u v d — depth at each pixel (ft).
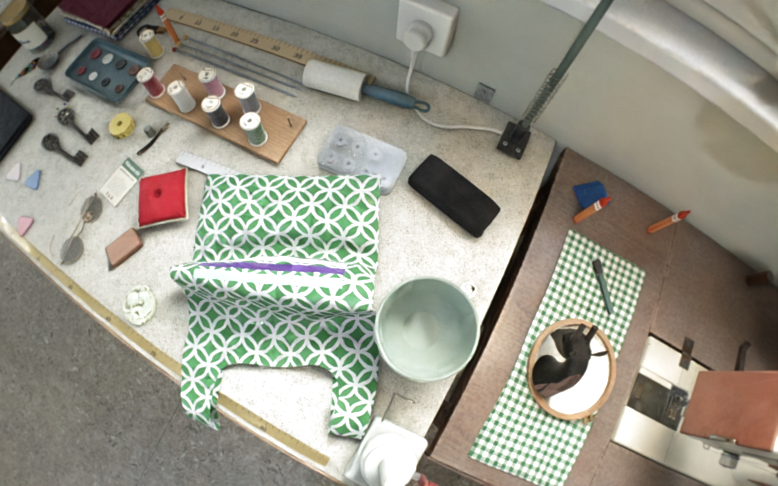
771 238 1.548
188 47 2.122
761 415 0.959
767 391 0.980
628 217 1.878
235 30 2.153
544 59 1.564
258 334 1.705
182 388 1.628
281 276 1.553
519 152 1.933
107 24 2.023
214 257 1.793
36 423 3.768
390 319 1.669
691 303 1.756
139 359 4.032
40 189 1.896
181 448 3.789
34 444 3.696
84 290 1.746
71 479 3.615
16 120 1.957
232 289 1.544
